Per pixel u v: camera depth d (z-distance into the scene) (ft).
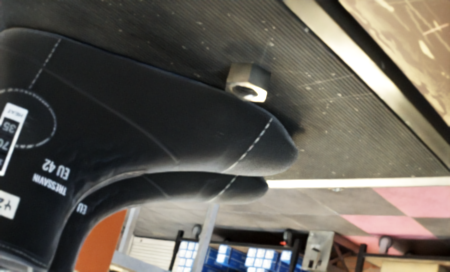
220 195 2.028
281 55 1.311
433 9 0.950
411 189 9.541
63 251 1.777
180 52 1.425
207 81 1.542
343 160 1.826
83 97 1.438
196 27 1.291
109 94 1.458
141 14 1.296
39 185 1.343
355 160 1.799
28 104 1.377
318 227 13.627
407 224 11.563
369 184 1.980
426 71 1.143
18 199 1.310
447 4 0.926
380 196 10.300
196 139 1.520
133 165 1.505
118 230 2.638
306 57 1.290
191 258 16.313
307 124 1.636
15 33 1.450
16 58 1.414
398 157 1.686
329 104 1.481
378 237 13.149
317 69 1.328
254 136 1.568
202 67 1.471
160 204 15.747
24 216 1.312
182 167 1.600
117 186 1.864
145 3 1.247
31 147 1.349
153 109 1.478
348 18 1.163
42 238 1.338
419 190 9.487
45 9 1.382
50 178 1.361
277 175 2.142
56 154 1.373
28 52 1.427
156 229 19.856
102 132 1.436
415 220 11.162
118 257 7.735
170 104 1.491
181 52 1.423
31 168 1.339
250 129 1.557
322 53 1.255
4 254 1.254
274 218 13.869
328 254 13.461
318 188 10.775
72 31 1.462
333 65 1.291
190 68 1.494
